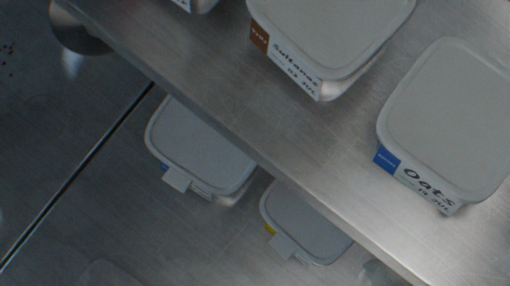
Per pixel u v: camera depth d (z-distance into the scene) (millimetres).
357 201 853
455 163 784
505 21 912
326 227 1272
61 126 1321
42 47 1336
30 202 1293
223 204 1345
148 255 1312
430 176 776
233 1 866
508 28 911
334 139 859
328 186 850
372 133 867
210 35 856
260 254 1341
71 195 1306
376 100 873
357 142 863
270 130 850
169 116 1240
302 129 856
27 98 1319
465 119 793
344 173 855
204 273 1322
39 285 1275
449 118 790
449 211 832
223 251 1332
